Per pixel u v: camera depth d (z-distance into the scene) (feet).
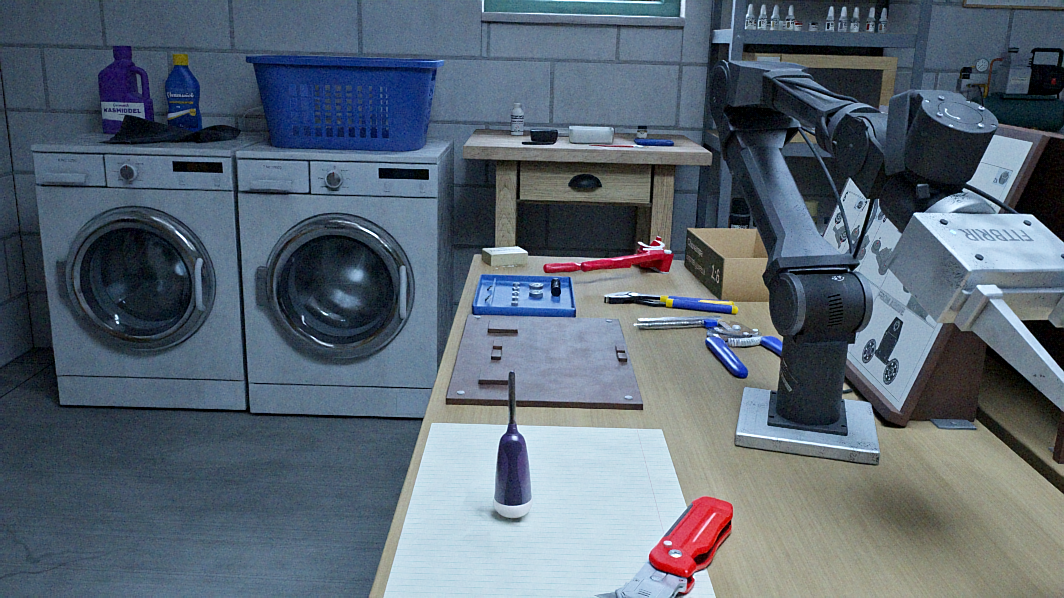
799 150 9.567
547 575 2.252
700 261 5.118
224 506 7.858
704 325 4.280
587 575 2.257
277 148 9.244
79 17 10.557
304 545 7.291
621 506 2.599
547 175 9.314
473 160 10.931
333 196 9.070
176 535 7.384
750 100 3.301
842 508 2.628
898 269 2.322
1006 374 3.771
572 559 2.325
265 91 9.107
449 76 10.680
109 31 10.590
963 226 2.267
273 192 9.226
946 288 2.177
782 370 3.091
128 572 6.861
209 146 9.253
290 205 9.099
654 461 2.886
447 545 2.374
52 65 10.702
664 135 10.651
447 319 10.536
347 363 9.524
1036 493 2.751
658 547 2.258
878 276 3.726
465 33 10.554
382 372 9.545
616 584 2.223
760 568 2.313
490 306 4.346
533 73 10.662
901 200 2.452
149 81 10.737
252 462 8.681
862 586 2.248
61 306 9.467
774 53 9.621
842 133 2.718
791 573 2.295
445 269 10.118
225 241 9.269
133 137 9.534
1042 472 2.994
